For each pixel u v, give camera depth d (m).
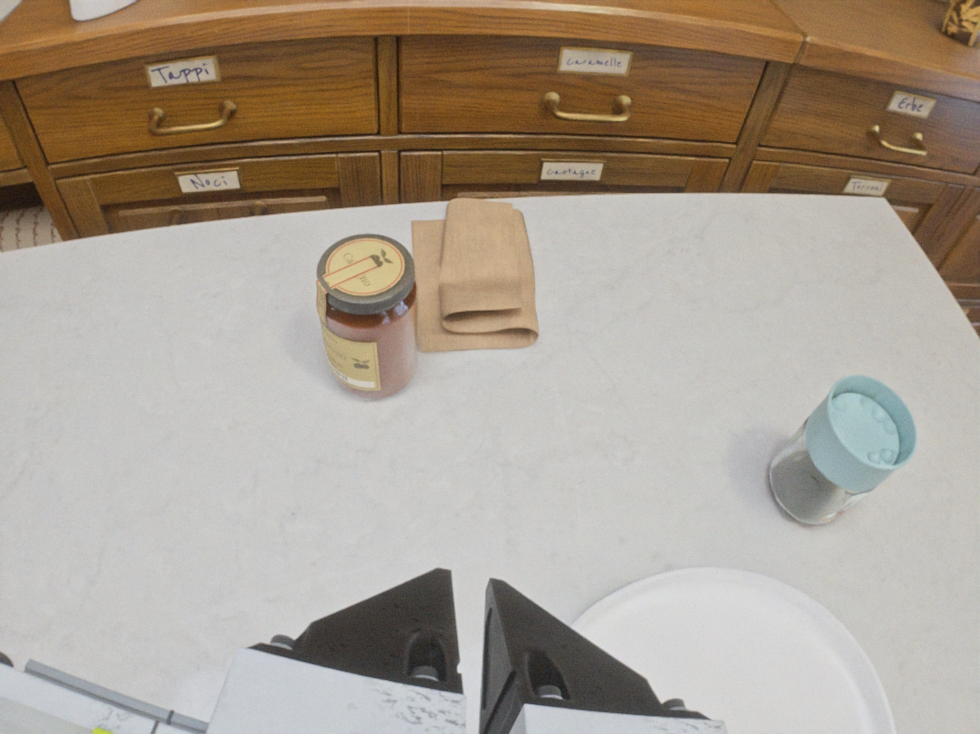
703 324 0.568
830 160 0.785
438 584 0.160
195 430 0.467
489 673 0.146
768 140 0.755
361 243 0.435
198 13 0.529
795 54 0.618
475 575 0.421
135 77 0.592
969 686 0.377
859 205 0.707
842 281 0.621
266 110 0.658
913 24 0.708
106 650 0.362
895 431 0.396
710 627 0.400
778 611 0.407
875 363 0.558
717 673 0.381
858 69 0.632
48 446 0.445
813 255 0.640
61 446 0.446
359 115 0.681
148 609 0.383
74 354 0.498
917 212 0.880
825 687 0.374
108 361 0.497
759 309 0.585
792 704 0.368
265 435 0.471
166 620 0.381
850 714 0.362
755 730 0.358
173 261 0.568
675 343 0.552
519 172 0.773
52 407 0.465
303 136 0.696
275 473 0.453
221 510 0.432
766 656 0.388
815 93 0.695
